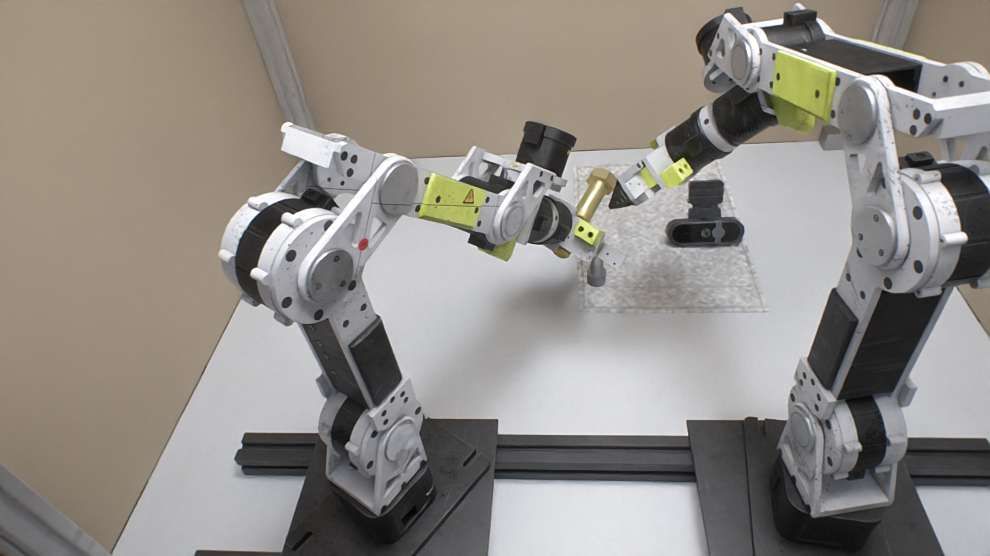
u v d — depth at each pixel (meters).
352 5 1.128
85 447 0.724
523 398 0.867
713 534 0.663
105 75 0.768
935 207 0.391
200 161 0.962
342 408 0.602
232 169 1.054
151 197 0.848
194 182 0.946
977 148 0.424
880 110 0.408
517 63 1.182
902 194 0.407
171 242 0.888
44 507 0.618
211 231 0.988
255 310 1.045
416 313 1.005
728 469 0.714
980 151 0.422
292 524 0.715
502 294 1.018
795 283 0.975
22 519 0.593
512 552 0.715
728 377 0.861
